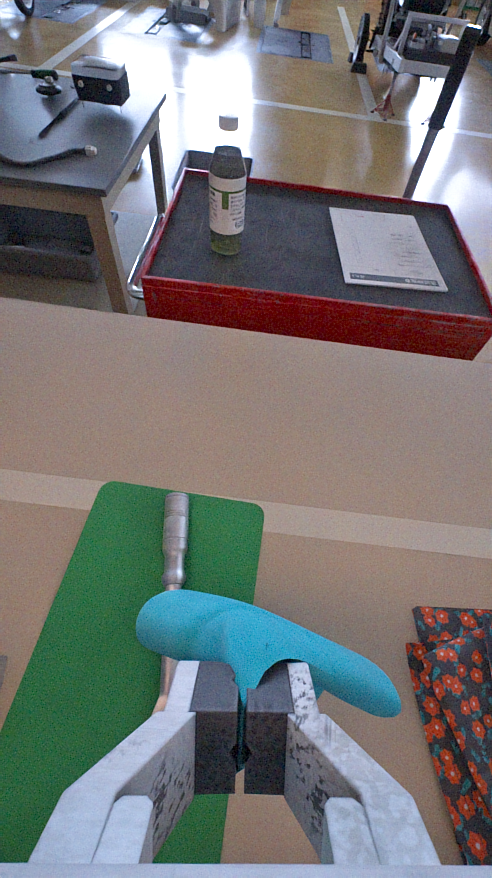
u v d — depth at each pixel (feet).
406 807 0.176
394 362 2.001
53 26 14.884
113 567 1.284
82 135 4.101
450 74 3.242
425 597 1.342
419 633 1.264
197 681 0.261
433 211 3.045
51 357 1.789
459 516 1.534
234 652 0.290
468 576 1.400
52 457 1.502
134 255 5.717
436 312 2.244
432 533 1.480
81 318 1.954
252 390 1.797
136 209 7.924
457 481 1.626
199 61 14.200
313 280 2.358
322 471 1.588
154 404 1.695
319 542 1.416
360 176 9.924
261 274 2.339
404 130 12.207
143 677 1.122
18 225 5.657
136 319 1.990
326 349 2.005
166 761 0.211
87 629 1.176
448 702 1.122
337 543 1.421
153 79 12.567
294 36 17.914
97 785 0.182
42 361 1.770
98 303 5.043
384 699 0.359
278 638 0.298
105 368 1.784
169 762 0.213
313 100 12.981
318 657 0.311
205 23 17.614
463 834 0.984
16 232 5.724
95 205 3.722
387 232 2.761
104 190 3.512
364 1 25.523
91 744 1.027
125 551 1.317
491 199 9.928
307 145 10.732
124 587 1.253
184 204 2.720
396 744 1.102
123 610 1.215
